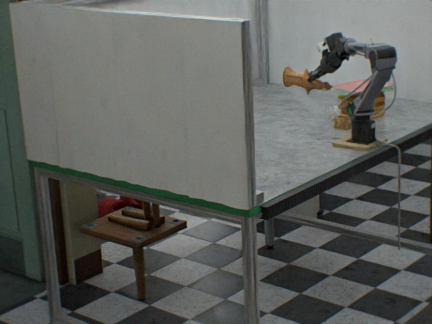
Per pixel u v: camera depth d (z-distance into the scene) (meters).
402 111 4.023
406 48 4.152
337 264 4.680
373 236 4.459
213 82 2.895
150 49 3.031
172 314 4.232
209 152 2.979
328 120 3.940
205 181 3.021
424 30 4.077
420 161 6.244
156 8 4.043
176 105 3.021
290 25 4.521
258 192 2.982
